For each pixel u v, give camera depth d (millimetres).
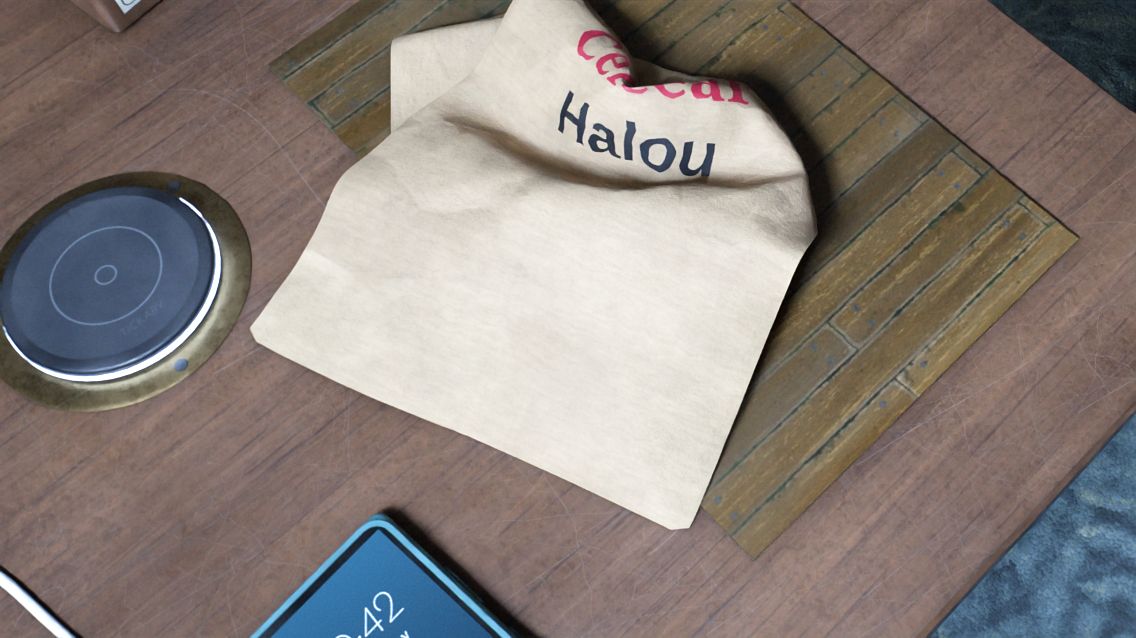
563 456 619
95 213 668
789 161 659
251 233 679
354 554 591
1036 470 627
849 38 739
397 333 641
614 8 742
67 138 703
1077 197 695
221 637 587
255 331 650
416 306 644
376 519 599
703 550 607
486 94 710
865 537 611
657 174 663
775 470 622
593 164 677
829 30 741
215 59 727
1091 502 1531
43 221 666
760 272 616
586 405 617
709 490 617
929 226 682
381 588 584
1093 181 699
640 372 617
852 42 738
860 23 744
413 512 614
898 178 695
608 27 694
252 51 730
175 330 641
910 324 657
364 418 634
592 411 616
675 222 620
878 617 595
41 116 709
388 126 705
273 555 604
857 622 594
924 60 733
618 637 589
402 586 585
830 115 712
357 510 614
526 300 633
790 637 590
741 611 595
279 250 674
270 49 731
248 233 679
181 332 642
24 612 591
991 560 608
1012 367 650
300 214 684
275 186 691
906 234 680
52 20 738
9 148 700
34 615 587
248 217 683
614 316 620
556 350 624
